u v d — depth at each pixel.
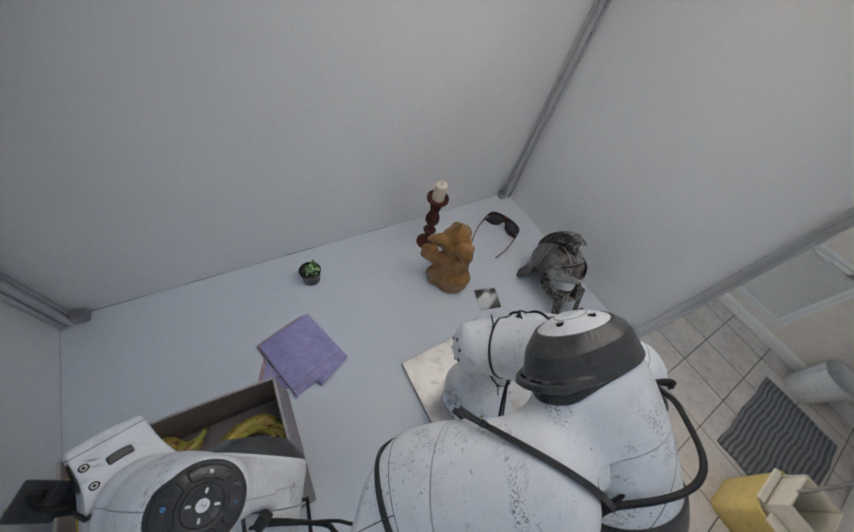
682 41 0.755
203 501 0.272
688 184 0.837
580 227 1.166
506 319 0.570
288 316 0.920
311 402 0.809
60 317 0.756
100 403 0.720
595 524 0.213
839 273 1.921
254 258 0.969
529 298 1.136
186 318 0.859
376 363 0.897
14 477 0.553
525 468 0.221
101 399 0.724
